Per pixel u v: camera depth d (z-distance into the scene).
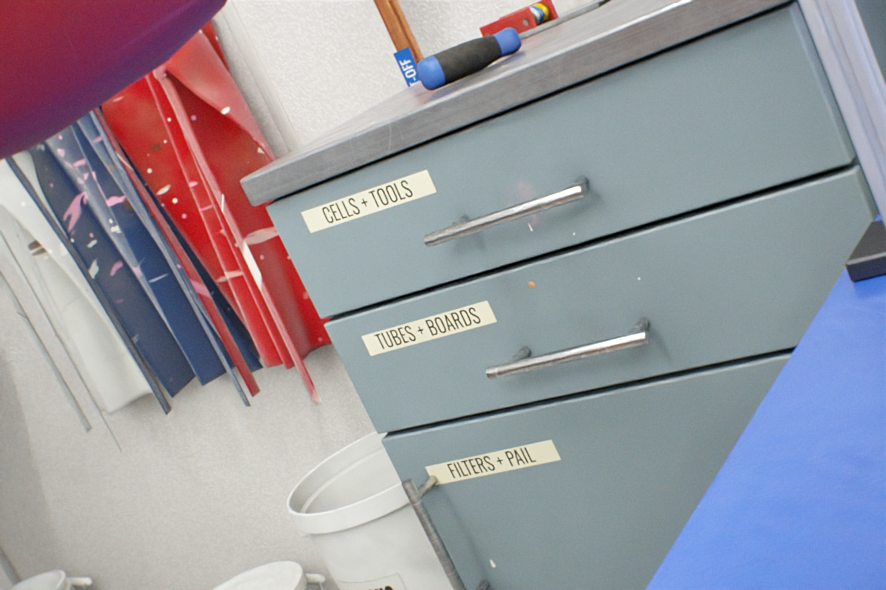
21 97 0.060
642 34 1.003
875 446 0.491
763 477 0.508
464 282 1.207
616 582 1.264
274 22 1.808
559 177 1.105
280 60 1.831
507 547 1.317
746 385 1.099
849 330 0.612
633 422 1.174
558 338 1.176
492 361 1.225
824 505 0.466
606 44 1.021
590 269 1.128
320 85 1.815
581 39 1.042
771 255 1.038
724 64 0.991
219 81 1.778
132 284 2.108
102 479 2.460
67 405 2.418
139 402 2.308
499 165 1.130
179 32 0.066
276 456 2.187
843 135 0.974
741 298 1.067
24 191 2.015
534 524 1.286
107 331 2.156
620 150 1.065
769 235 1.031
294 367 2.076
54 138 1.999
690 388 1.128
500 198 1.144
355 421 2.058
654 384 1.146
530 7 1.447
